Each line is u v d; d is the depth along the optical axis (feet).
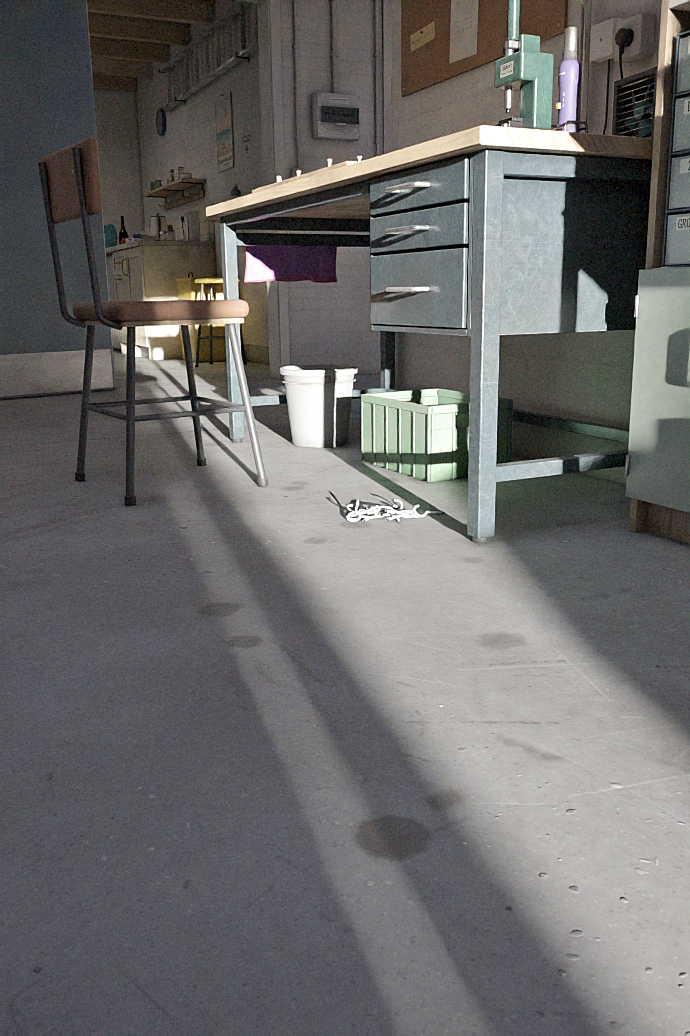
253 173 20.499
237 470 8.443
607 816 2.804
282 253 10.120
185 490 7.609
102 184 28.698
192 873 2.559
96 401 14.241
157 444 10.001
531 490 7.401
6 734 3.393
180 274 23.224
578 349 7.908
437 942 2.272
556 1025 2.008
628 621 4.448
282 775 3.073
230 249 9.524
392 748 3.244
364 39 16.798
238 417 9.956
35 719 3.510
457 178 5.513
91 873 2.565
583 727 3.377
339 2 16.450
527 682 3.773
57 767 3.148
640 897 2.427
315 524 6.418
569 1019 2.024
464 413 7.774
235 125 21.151
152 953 2.249
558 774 3.052
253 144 20.294
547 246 5.741
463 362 9.546
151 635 4.363
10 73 13.801
